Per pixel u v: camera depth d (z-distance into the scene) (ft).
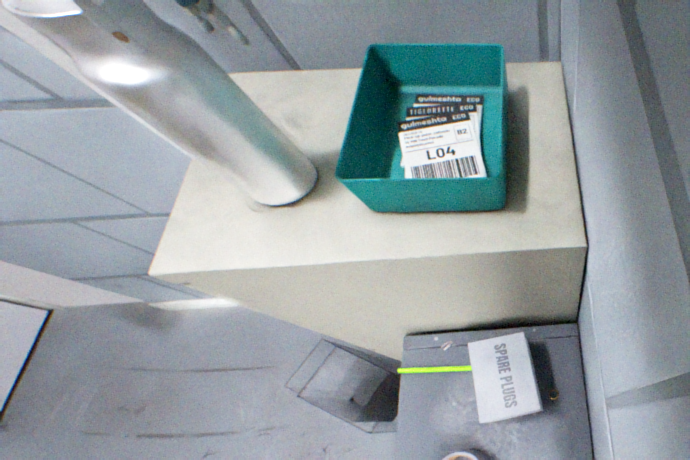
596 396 1.214
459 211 1.057
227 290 1.097
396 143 1.134
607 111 0.621
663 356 0.426
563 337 1.695
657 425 0.482
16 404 3.072
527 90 1.260
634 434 0.642
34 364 3.204
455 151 1.087
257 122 0.861
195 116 0.752
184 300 3.258
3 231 2.093
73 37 0.598
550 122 1.203
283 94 1.223
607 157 0.656
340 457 2.975
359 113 1.006
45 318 3.357
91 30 0.594
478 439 1.502
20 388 3.123
